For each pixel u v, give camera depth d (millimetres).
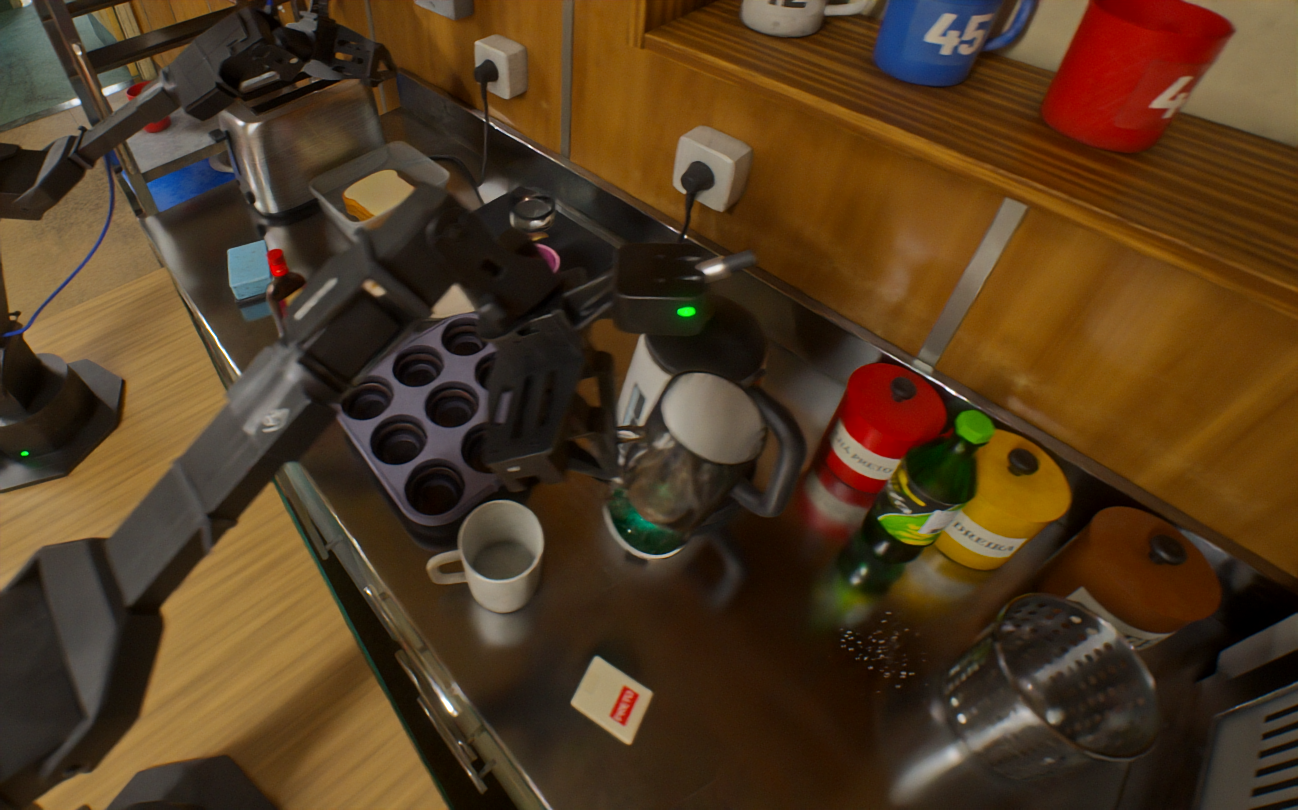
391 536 693
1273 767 411
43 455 841
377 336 327
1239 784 430
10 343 786
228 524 308
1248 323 486
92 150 665
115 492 808
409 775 576
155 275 1129
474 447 761
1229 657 528
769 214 822
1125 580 514
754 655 587
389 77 819
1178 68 373
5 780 251
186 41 1478
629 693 564
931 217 659
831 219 754
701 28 597
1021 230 595
